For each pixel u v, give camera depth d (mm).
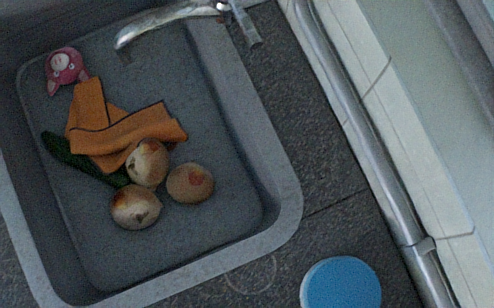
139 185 1007
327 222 859
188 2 642
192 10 643
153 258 1033
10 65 1052
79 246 1032
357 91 750
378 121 723
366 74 693
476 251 590
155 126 1027
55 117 1075
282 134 882
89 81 1057
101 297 942
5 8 906
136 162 992
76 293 903
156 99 1089
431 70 614
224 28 909
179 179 983
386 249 855
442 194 621
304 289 796
